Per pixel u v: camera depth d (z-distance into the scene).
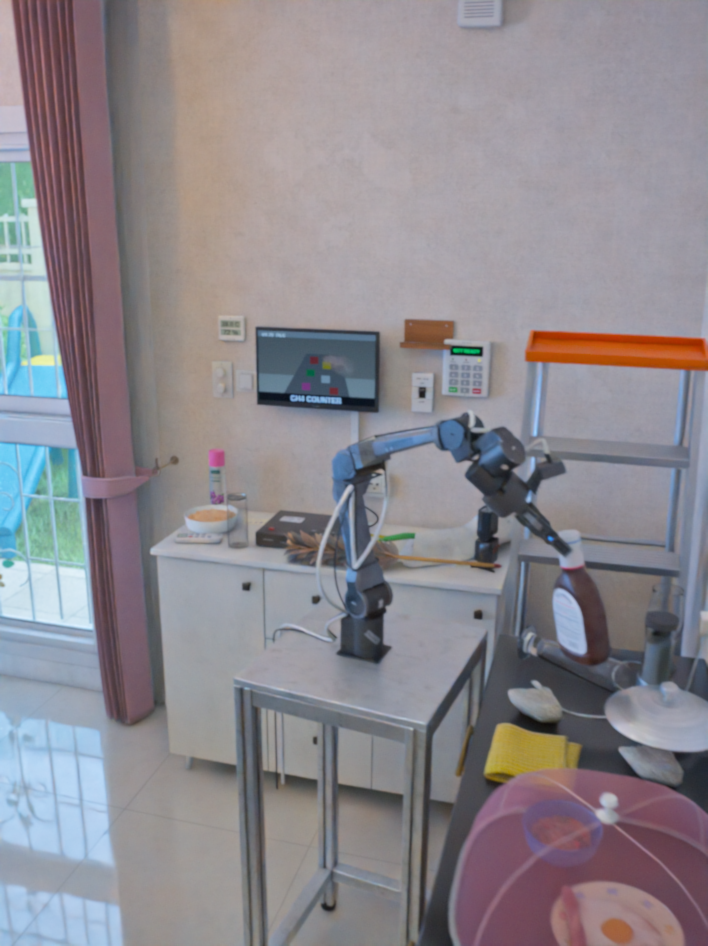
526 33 2.345
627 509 2.617
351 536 1.697
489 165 2.462
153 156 2.715
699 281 2.397
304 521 2.699
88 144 2.533
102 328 2.696
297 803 2.694
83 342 2.734
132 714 3.077
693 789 1.418
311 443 2.831
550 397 2.590
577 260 2.467
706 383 2.241
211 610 2.602
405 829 1.626
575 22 2.306
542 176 2.432
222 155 2.657
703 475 2.161
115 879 2.363
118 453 2.836
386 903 2.293
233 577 2.552
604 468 2.603
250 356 2.807
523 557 2.030
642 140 2.340
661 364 1.835
